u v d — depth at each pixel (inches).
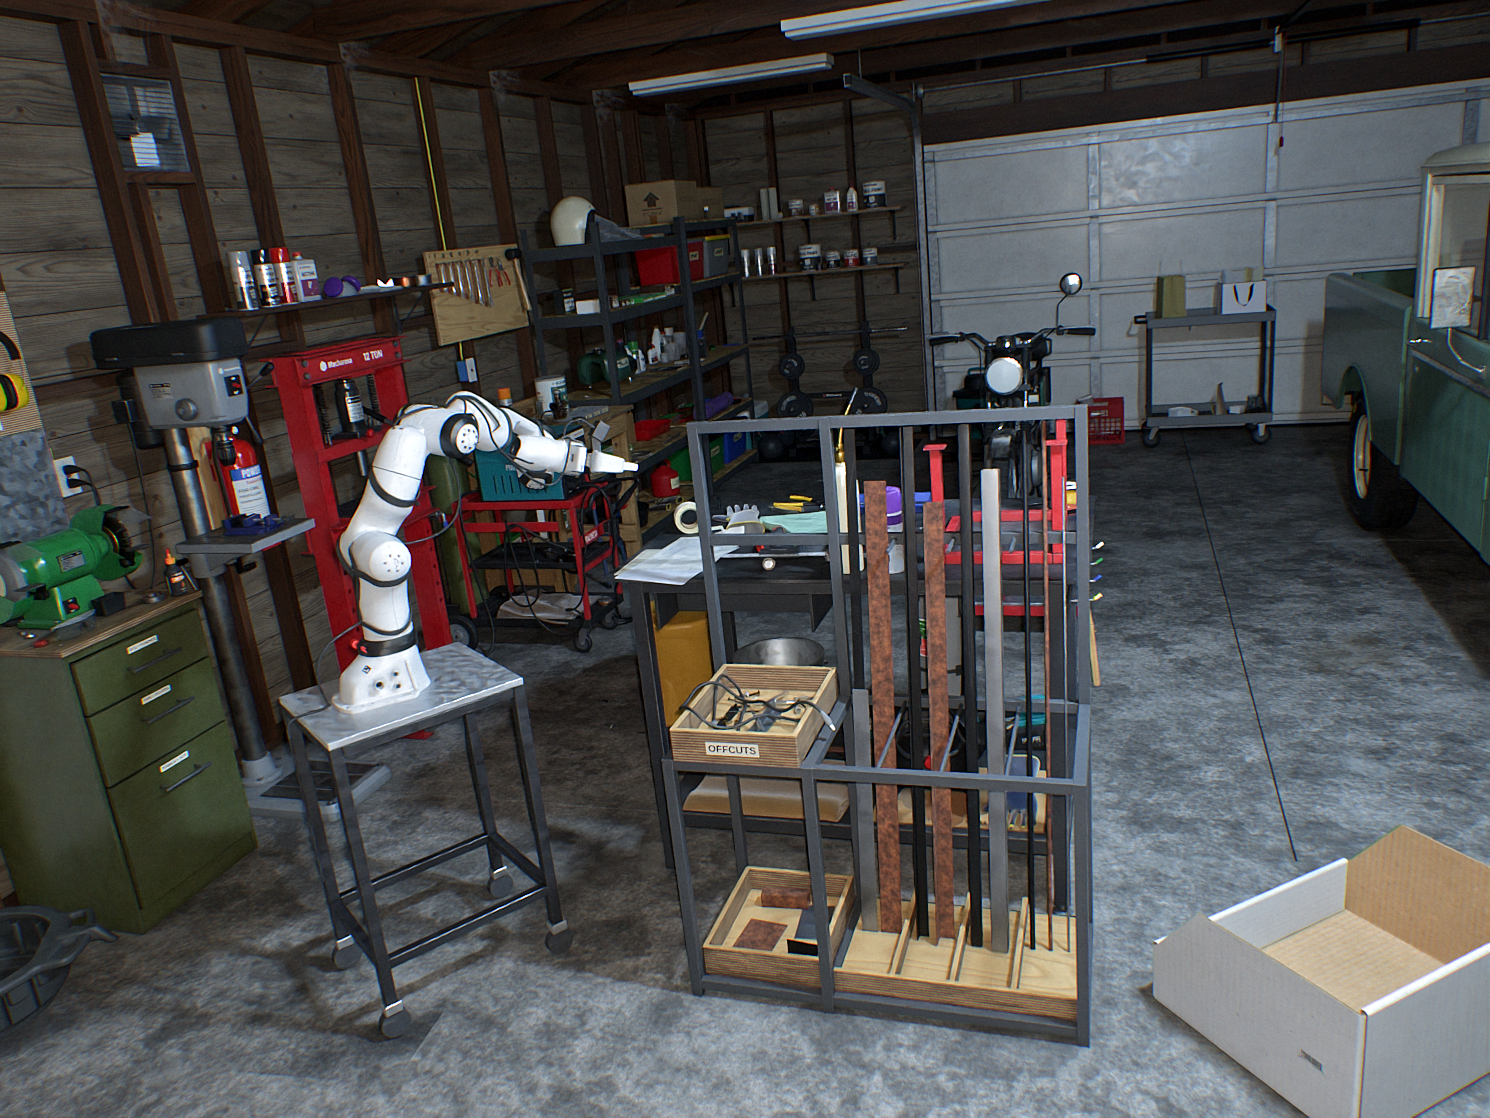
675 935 112.48
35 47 133.93
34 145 133.77
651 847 129.13
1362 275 235.82
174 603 125.28
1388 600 179.39
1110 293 311.94
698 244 291.48
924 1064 92.16
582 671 184.40
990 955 101.20
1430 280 164.82
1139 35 270.49
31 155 133.39
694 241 286.70
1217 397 292.68
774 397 356.92
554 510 202.56
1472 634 163.53
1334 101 282.26
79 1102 97.75
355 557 97.54
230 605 160.62
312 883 128.90
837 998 98.51
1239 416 289.81
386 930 118.34
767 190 330.56
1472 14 267.56
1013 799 113.20
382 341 166.10
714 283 297.24
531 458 112.17
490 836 119.23
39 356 134.30
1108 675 162.34
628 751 153.92
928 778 89.21
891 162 324.44
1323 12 281.86
